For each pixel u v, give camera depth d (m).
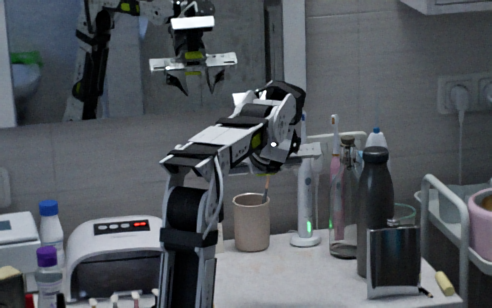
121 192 2.327
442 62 2.390
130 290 2.137
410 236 2.050
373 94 2.378
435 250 2.513
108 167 2.306
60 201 2.306
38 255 2.013
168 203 1.619
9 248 2.101
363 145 2.396
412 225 2.051
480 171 2.480
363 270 2.157
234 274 2.196
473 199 2.158
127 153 2.306
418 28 2.357
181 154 1.620
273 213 2.409
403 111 2.403
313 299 2.084
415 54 2.372
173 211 1.616
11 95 2.194
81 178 2.301
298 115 1.869
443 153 2.450
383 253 2.054
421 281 2.140
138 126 2.294
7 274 2.043
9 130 2.243
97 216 2.331
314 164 2.354
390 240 2.050
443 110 2.411
